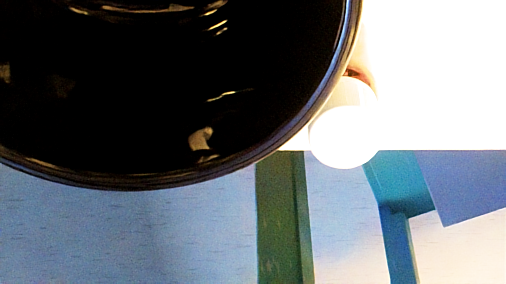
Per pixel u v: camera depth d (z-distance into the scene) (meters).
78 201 1.465
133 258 1.520
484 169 1.140
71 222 1.479
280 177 0.739
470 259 1.605
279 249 0.685
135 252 1.516
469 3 0.427
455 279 1.619
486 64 0.441
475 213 1.165
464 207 1.159
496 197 1.159
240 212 1.510
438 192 1.145
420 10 0.425
